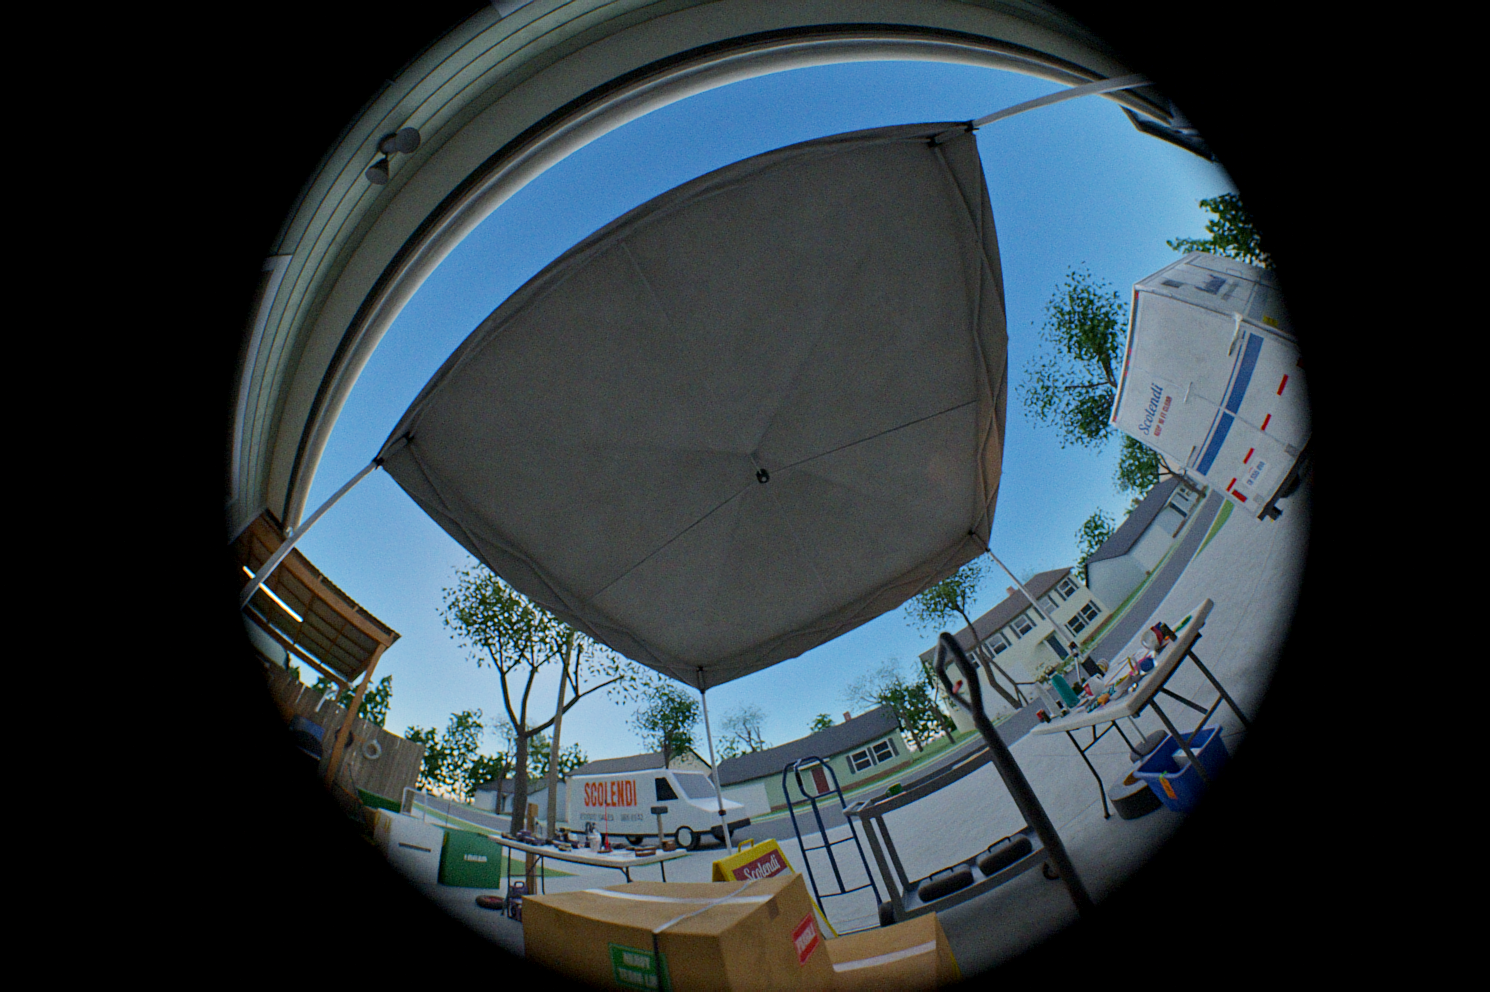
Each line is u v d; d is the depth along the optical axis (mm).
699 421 1734
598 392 1316
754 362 1550
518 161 828
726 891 361
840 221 1094
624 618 2004
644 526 1862
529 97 629
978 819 1490
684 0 465
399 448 869
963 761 1208
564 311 985
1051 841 192
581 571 1712
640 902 286
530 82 575
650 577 1999
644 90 814
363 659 1905
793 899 327
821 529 2348
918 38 704
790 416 1965
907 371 1629
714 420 1775
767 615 2504
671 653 2375
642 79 750
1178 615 1985
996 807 1524
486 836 1294
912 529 2438
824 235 1129
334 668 1627
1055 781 1253
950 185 955
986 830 1198
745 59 810
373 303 822
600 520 1685
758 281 1207
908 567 2537
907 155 893
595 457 1585
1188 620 454
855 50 799
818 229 1099
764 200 946
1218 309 672
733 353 1454
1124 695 497
